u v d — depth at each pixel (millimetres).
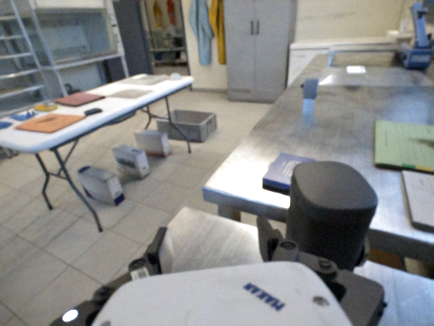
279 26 3036
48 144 1163
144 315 90
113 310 96
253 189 449
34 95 3261
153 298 99
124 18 4113
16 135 1244
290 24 3040
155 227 1613
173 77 2112
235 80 3664
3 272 1390
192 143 2678
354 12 2985
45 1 2610
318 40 3076
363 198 183
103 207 1836
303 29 3321
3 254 1507
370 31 3004
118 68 4187
